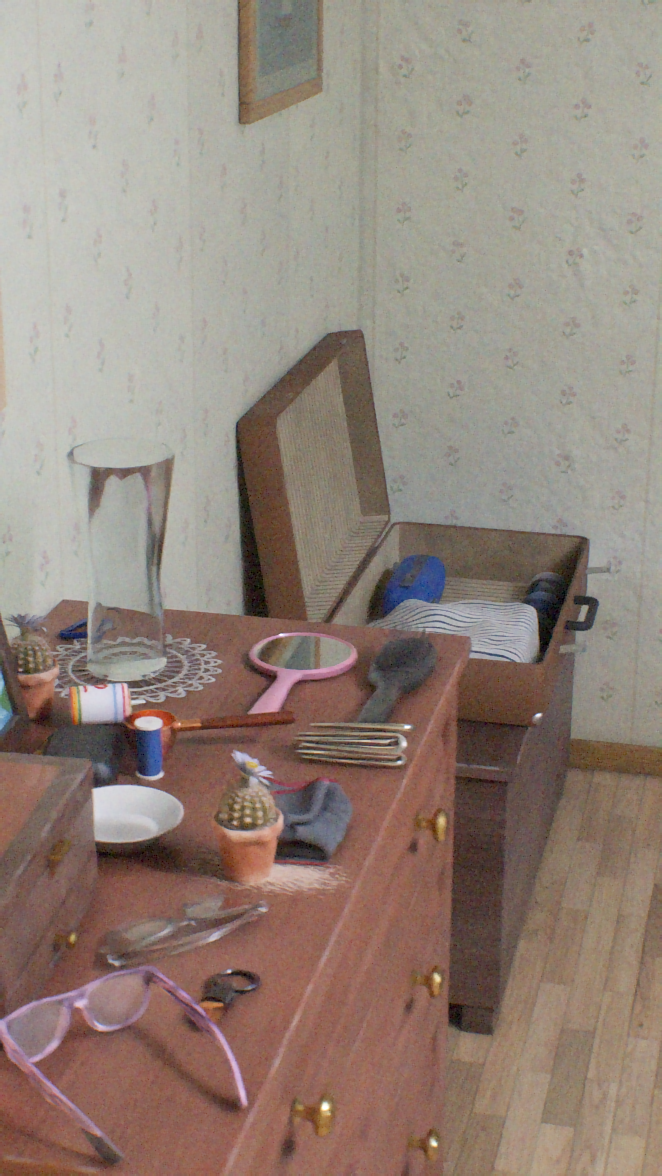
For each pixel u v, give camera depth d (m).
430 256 3.716
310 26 3.173
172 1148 1.345
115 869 1.708
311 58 3.197
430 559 3.520
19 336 2.131
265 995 1.523
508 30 3.547
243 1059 1.443
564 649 3.119
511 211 3.653
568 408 3.752
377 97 3.640
